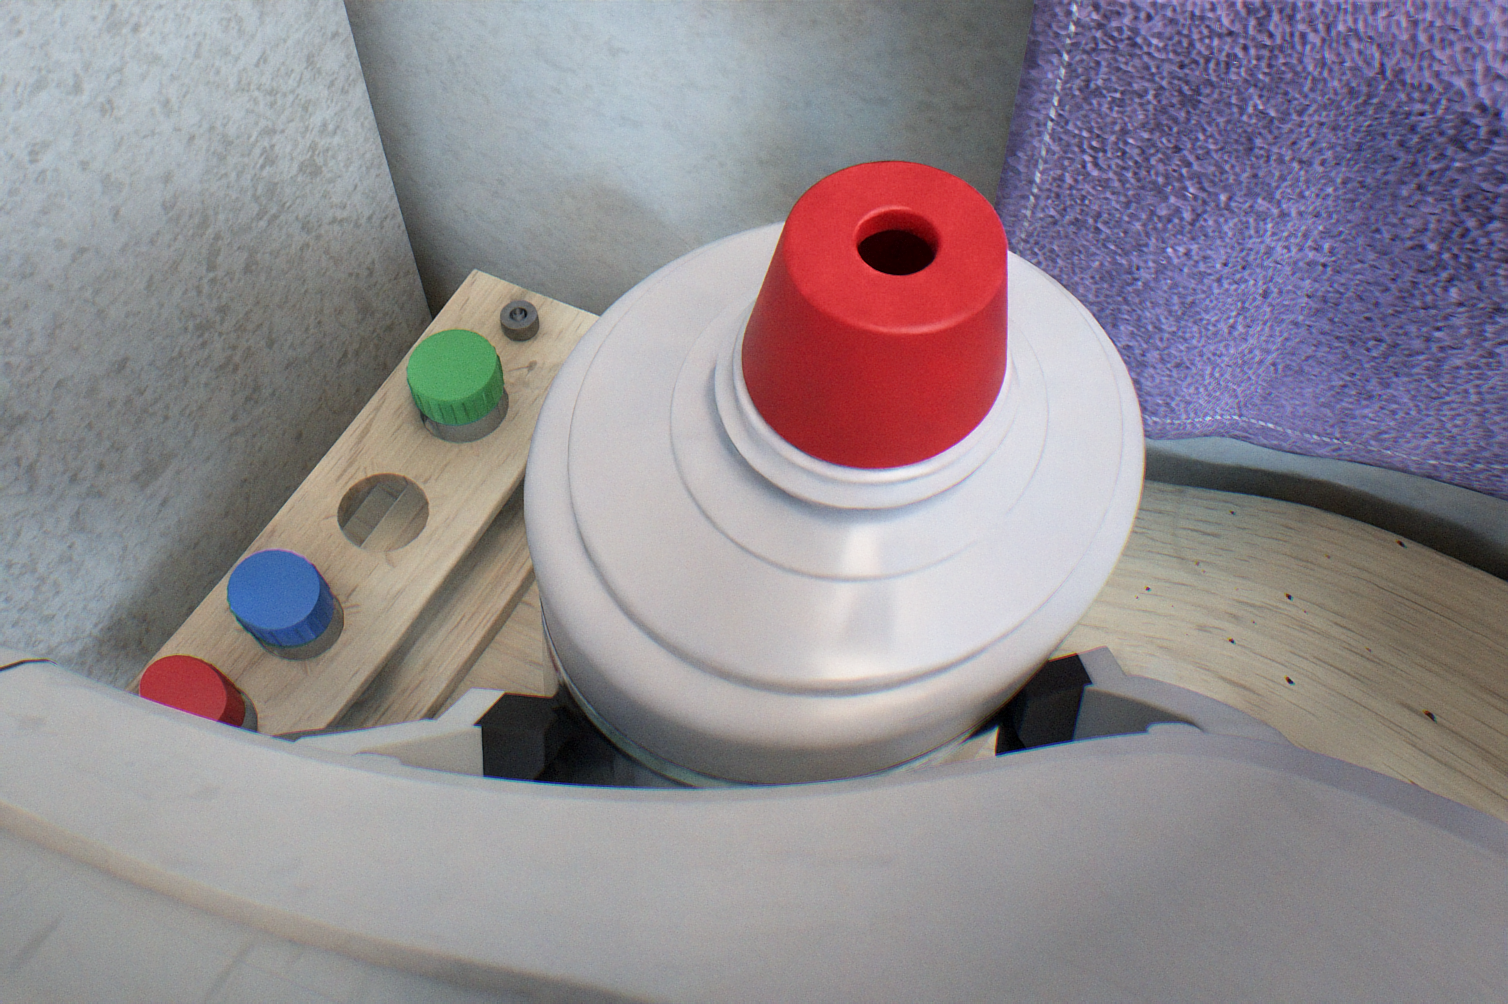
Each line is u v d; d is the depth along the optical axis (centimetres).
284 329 40.7
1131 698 8.4
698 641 8.7
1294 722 22.4
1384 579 24.8
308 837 6.6
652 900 5.5
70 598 32.1
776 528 9.1
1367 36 15.8
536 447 11.3
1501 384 17.0
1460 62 14.4
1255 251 19.8
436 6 40.0
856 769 8.7
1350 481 27.5
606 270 43.7
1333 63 16.5
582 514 10.0
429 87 43.0
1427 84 14.9
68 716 8.3
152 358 34.6
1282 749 6.3
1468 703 22.6
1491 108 14.2
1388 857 5.5
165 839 6.0
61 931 5.0
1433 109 15.0
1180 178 20.3
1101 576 8.5
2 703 8.0
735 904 5.3
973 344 8.1
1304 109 17.4
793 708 8.2
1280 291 20.1
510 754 11.4
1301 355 20.4
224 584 27.8
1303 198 18.5
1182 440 31.7
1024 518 8.7
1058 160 22.1
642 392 10.9
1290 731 22.3
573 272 45.1
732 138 35.8
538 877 6.0
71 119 30.0
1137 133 20.5
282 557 26.3
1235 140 18.9
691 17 33.8
